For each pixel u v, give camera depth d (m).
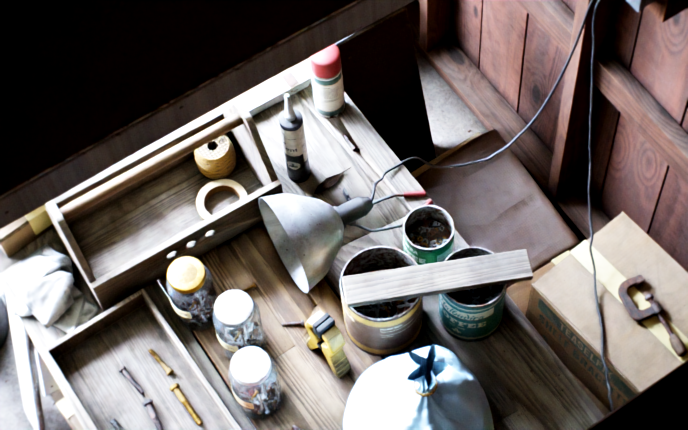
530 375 2.581
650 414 0.414
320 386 2.592
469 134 3.720
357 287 2.474
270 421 2.561
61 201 2.704
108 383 2.608
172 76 0.820
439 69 3.803
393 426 2.335
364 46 3.268
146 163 2.591
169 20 0.842
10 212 0.801
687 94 2.820
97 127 0.804
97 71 0.825
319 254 2.561
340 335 2.491
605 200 3.485
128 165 2.741
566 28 3.066
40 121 0.808
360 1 0.847
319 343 2.542
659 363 2.727
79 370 2.625
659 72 2.879
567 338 2.847
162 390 2.595
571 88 3.104
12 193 0.788
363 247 2.742
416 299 2.483
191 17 0.842
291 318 2.669
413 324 2.549
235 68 0.825
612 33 2.977
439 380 2.352
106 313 2.634
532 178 3.432
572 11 3.097
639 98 2.957
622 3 2.864
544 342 2.614
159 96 0.813
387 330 2.509
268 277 2.718
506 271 2.494
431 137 3.612
